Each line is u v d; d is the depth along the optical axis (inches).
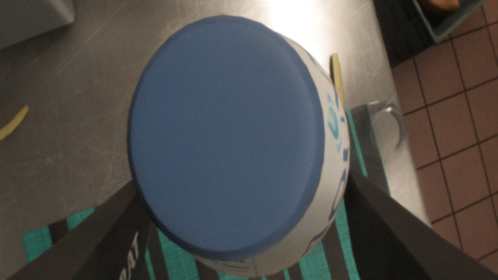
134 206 4.30
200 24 2.55
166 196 2.50
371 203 4.09
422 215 15.16
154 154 2.52
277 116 2.47
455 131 53.17
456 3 49.50
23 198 13.75
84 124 14.10
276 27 14.98
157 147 2.52
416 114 52.73
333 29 15.19
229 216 2.47
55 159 13.94
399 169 15.16
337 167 4.08
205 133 2.50
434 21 53.35
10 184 13.73
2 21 11.60
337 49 15.17
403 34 46.22
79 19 14.27
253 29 2.52
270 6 15.00
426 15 53.28
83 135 14.07
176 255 14.08
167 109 2.53
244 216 2.46
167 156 2.51
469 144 53.28
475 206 52.91
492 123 53.79
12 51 13.97
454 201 52.64
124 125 14.23
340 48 15.18
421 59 53.21
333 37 15.18
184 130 2.51
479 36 54.28
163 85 2.54
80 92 14.14
